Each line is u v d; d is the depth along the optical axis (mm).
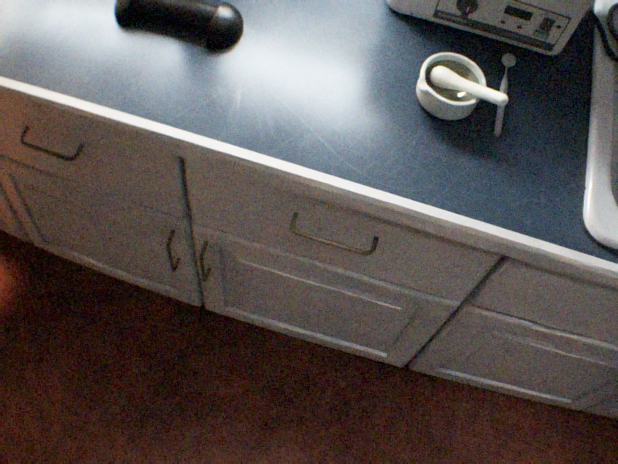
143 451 1401
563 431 1720
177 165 946
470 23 1053
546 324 1184
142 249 1259
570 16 1010
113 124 843
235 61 936
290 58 964
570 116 1060
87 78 855
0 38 837
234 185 958
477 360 1417
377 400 1630
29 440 1296
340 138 924
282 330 1500
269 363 1597
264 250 1136
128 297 1563
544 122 1039
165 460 1409
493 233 920
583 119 1066
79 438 1357
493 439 1661
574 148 1031
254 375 1573
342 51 996
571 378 1417
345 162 908
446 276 1084
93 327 1498
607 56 1134
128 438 1403
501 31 1060
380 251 1051
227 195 988
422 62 1028
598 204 974
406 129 960
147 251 1262
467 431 1654
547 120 1042
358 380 1641
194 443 1451
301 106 931
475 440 1648
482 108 1017
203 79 907
